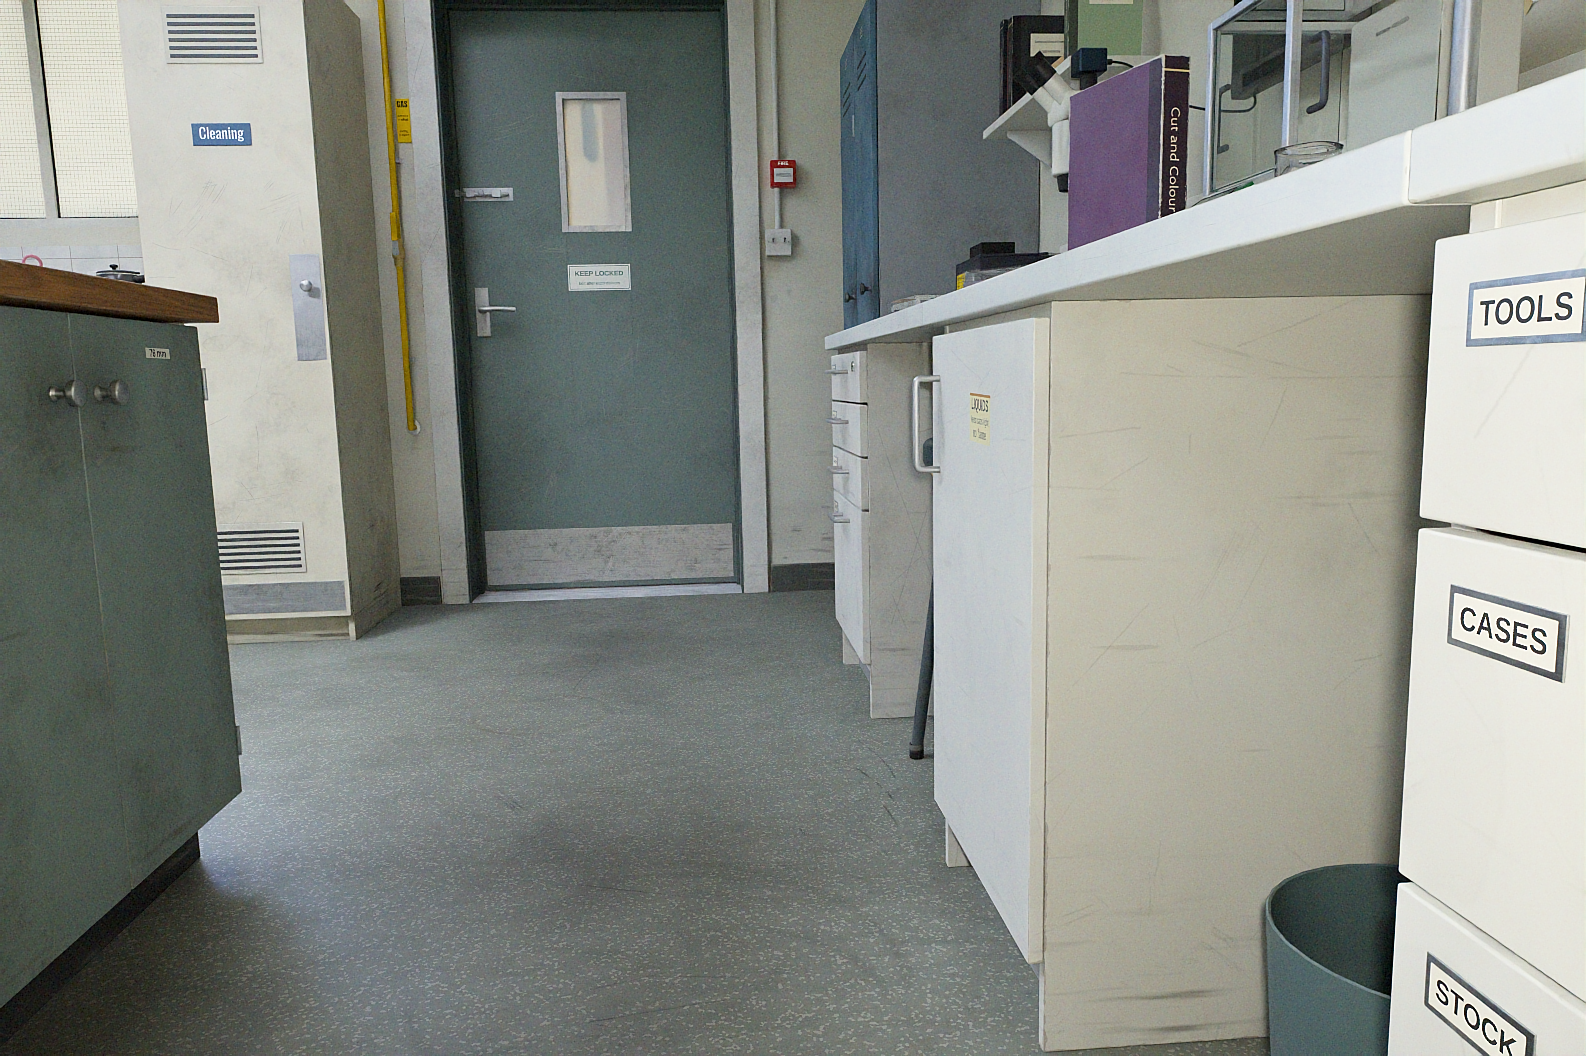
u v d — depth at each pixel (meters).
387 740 2.406
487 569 4.085
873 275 3.082
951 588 1.551
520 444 4.032
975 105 3.031
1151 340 1.143
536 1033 1.305
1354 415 1.171
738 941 1.509
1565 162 0.420
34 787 1.260
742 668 2.941
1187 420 1.157
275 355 3.216
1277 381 1.159
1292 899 0.997
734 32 3.707
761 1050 1.262
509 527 4.071
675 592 4.005
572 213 3.952
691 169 3.944
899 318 1.802
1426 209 0.531
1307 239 0.644
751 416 3.890
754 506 3.935
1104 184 1.194
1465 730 0.506
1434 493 0.521
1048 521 1.164
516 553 4.085
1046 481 1.157
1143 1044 1.255
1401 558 1.197
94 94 3.695
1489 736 0.490
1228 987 1.253
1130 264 0.840
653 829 1.894
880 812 1.945
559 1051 1.269
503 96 3.861
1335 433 1.172
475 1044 1.286
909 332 1.855
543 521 4.077
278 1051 1.281
